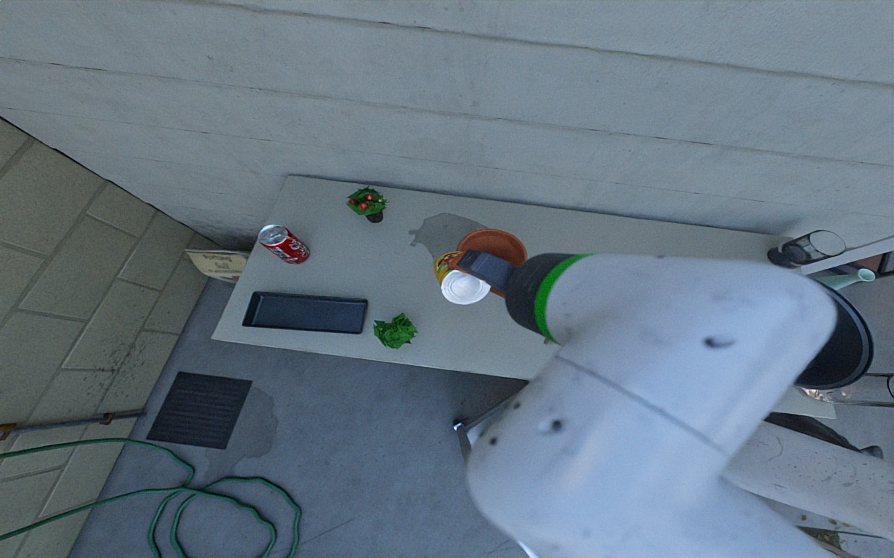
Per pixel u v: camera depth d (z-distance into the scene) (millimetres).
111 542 1188
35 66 638
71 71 639
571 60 493
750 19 411
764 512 154
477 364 700
